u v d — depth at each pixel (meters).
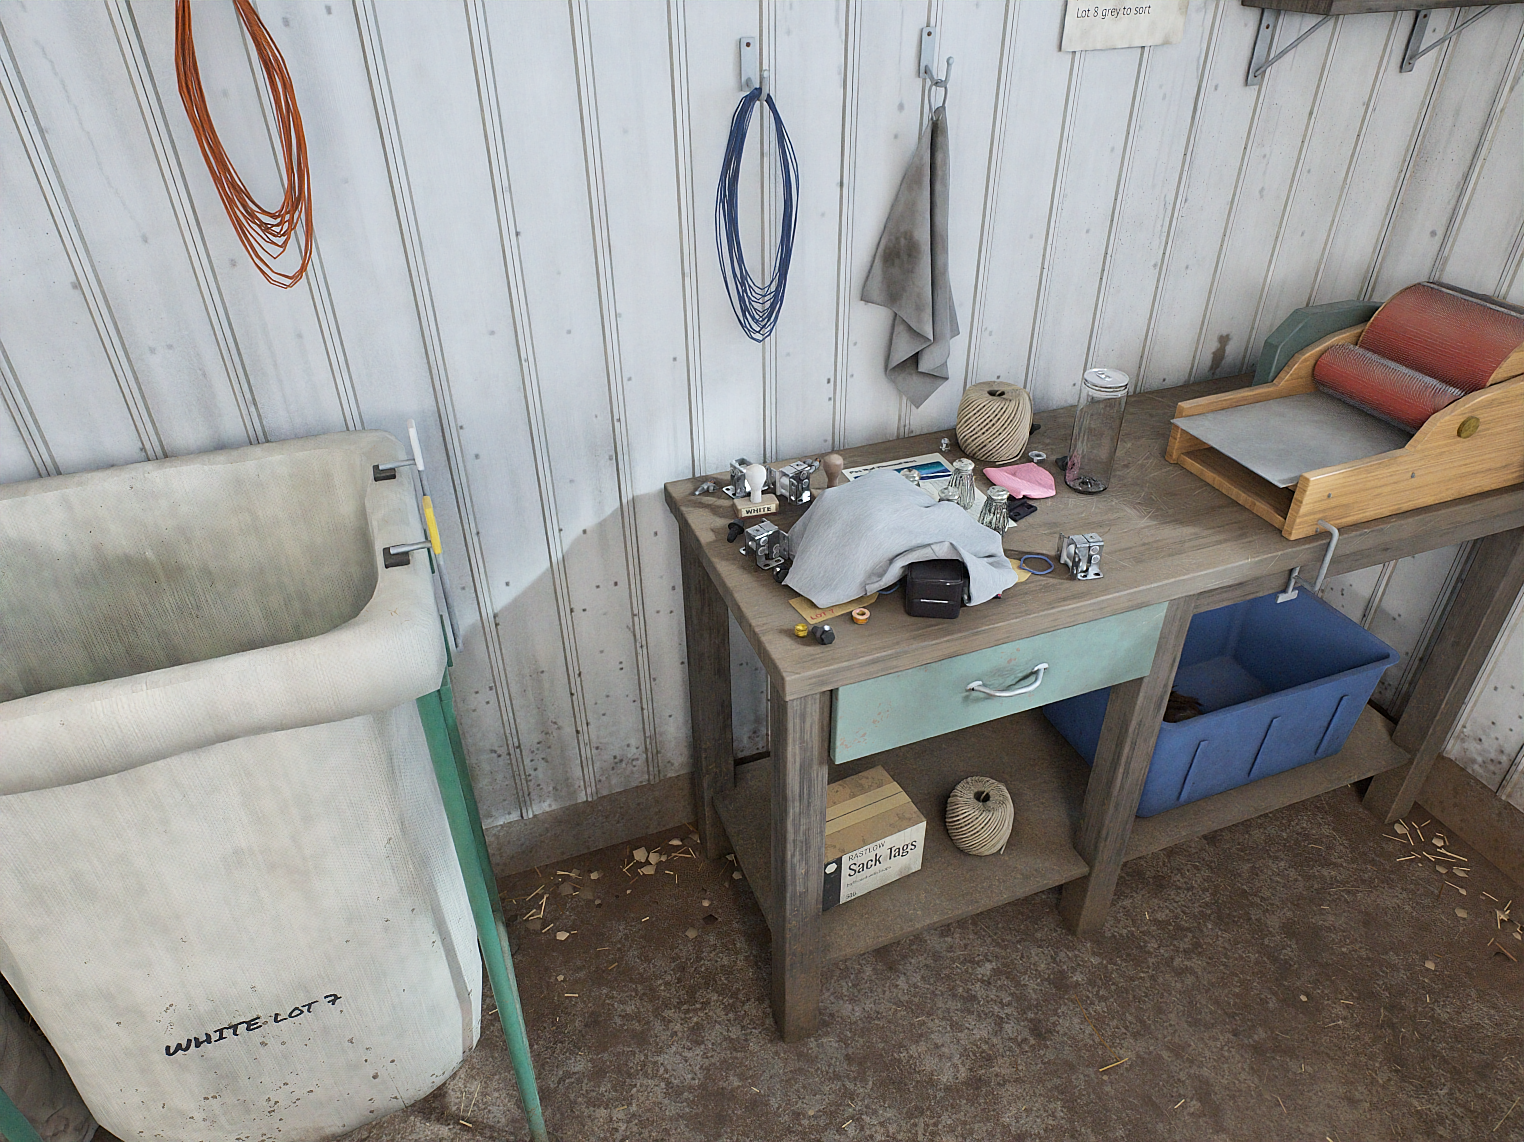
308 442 1.228
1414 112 1.734
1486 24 1.622
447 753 1.037
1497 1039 1.626
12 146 1.079
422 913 1.184
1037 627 1.263
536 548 1.564
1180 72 1.532
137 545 1.202
